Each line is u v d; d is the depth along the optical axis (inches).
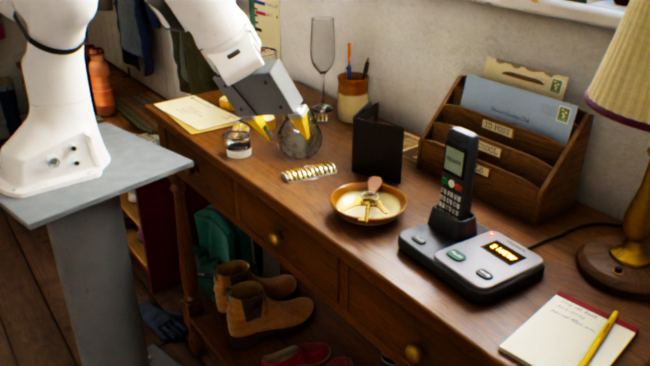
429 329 30.60
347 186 38.52
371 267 32.14
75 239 45.82
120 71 113.74
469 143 30.78
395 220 36.70
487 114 40.23
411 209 37.99
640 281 29.58
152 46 97.06
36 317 75.70
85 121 43.46
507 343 26.45
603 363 25.26
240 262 65.38
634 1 25.60
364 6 52.45
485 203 38.78
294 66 64.53
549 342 26.50
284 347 61.82
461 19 44.00
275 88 35.73
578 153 36.04
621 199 37.45
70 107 42.23
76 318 49.84
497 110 39.55
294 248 40.66
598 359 25.49
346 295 36.67
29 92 41.65
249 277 64.88
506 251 31.58
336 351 61.31
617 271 30.09
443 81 47.14
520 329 27.29
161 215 76.36
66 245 46.12
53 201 40.52
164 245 78.37
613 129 36.61
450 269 30.28
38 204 40.13
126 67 111.39
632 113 25.37
